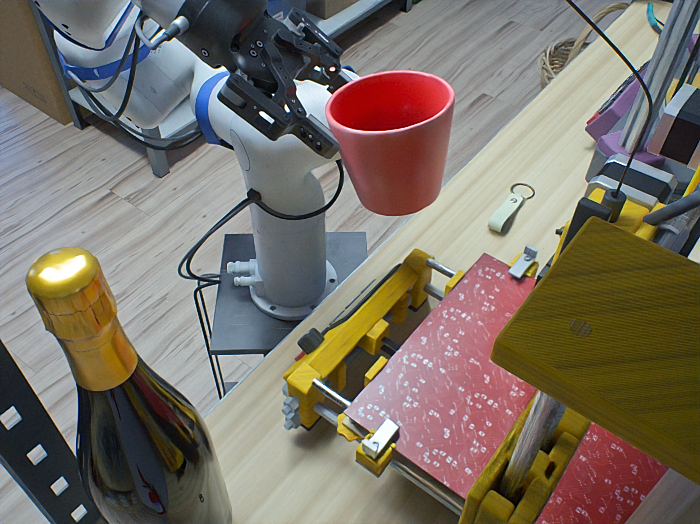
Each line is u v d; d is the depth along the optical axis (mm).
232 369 1521
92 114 2166
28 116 2154
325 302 711
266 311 919
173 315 1623
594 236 220
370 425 504
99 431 381
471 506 272
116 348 349
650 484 476
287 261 851
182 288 1681
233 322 916
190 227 1826
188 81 944
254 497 568
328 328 640
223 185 1944
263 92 569
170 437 406
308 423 595
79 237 1796
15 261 1736
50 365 1525
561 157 879
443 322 570
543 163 870
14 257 1745
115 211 1865
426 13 2639
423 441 496
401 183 563
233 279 968
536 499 267
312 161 748
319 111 731
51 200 1892
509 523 262
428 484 489
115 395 366
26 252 1757
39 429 448
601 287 205
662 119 483
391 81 602
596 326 195
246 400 630
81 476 421
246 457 592
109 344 343
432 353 548
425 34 2532
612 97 871
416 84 596
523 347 190
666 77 698
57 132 2101
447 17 2619
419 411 512
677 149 490
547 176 853
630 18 1125
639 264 212
